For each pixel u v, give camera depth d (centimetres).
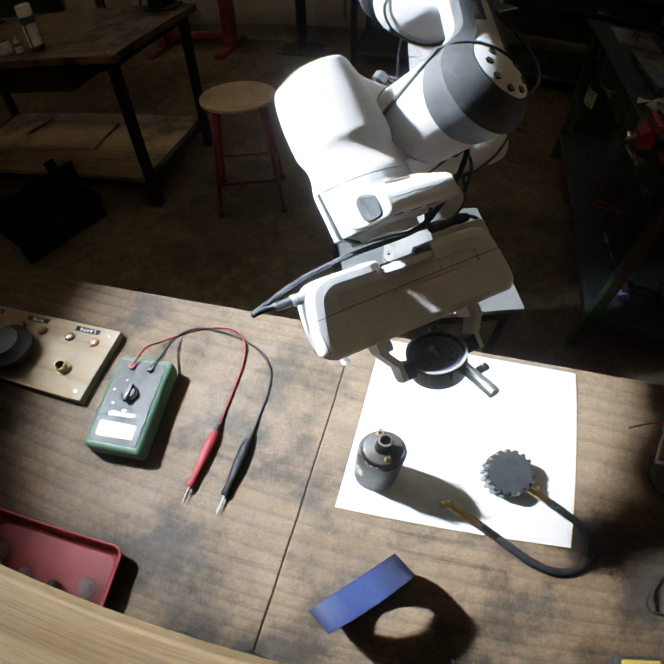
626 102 151.8
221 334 81.7
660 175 121.2
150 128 257.1
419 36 52.0
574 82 300.0
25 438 69.6
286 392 74.7
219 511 63.3
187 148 274.7
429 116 39.0
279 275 209.2
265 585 57.1
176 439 70.0
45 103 329.5
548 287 203.4
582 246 193.1
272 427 71.1
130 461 67.7
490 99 35.7
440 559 58.8
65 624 12.2
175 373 75.1
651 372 175.6
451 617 54.0
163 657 11.8
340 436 70.1
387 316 41.2
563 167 260.8
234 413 72.6
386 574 48.1
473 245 43.9
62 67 176.7
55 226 216.2
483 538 60.2
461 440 69.0
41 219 223.8
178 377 76.6
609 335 187.1
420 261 40.9
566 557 57.9
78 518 62.1
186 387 75.4
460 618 53.9
